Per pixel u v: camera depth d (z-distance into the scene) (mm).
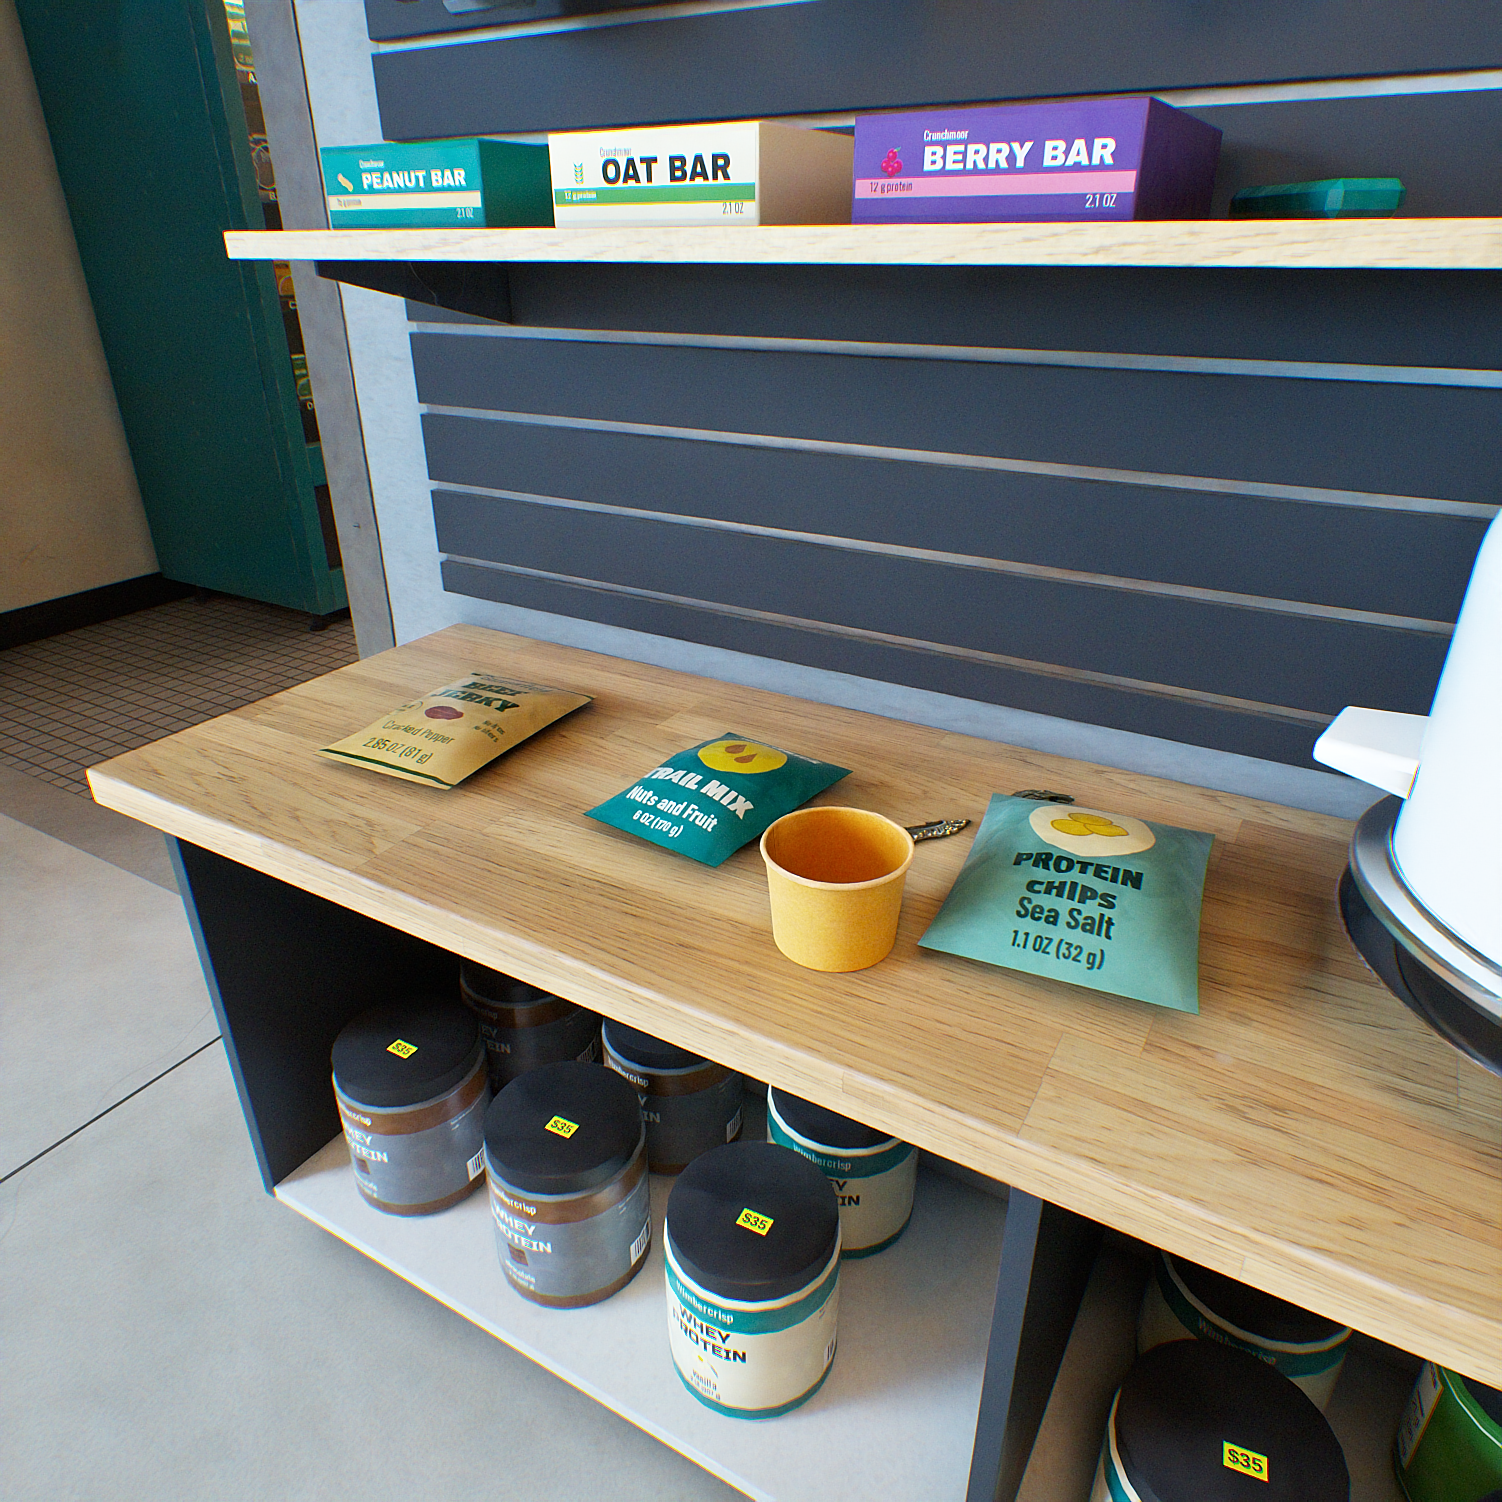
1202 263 461
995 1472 668
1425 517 657
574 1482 942
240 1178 1249
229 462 2825
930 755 864
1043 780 823
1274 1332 776
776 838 637
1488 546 455
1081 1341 936
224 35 2317
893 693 926
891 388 800
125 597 3117
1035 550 791
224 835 771
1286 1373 788
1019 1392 670
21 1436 980
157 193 2570
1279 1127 502
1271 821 764
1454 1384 755
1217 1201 463
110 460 2999
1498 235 407
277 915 1020
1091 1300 972
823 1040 557
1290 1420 705
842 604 893
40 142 2681
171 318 2721
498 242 644
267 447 2722
